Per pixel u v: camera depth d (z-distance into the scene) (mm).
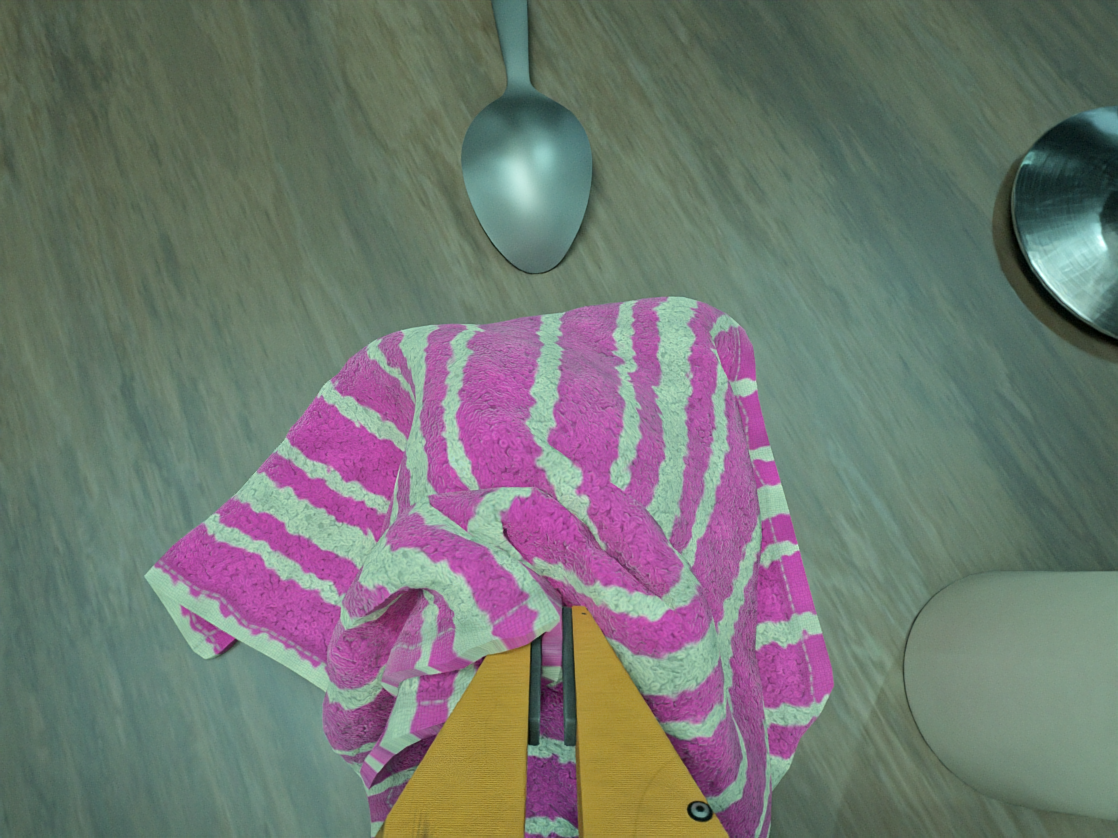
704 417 211
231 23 297
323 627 226
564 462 166
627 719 130
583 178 260
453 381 187
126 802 217
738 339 248
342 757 203
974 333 256
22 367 256
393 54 292
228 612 223
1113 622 155
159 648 229
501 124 259
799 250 266
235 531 228
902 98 284
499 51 292
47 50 294
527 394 183
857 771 217
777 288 262
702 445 205
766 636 223
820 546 236
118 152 280
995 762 191
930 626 218
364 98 286
